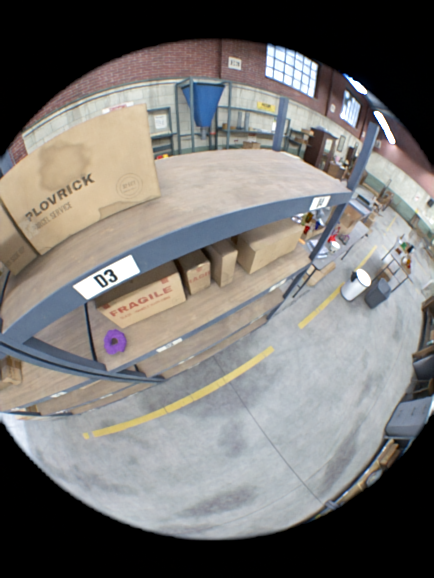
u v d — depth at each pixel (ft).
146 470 2.809
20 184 0.326
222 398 4.385
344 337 5.305
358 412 3.555
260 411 4.124
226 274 2.177
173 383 4.596
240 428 3.844
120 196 0.828
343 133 10.841
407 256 4.992
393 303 6.096
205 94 4.399
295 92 6.051
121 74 2.283
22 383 1.232
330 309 5.999
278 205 1.023
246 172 1.283
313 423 3.699
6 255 0.497
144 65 2.311
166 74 3.420
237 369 4.881
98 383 2.769
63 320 2.004
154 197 0.966
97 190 0.707
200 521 1.537
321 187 1.281
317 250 2.508
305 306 6.085
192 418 4.016
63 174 0.496
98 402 3.610
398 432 1.872
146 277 1.670
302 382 4.544
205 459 3.245
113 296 1.540
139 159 0.705
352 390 4.110
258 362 4.994
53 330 1.889
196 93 4.224
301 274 3.131
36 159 0.310
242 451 3.397
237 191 1.031
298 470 2.734
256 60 3.209
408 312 5.706
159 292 1.823
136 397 4.243
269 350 5.200
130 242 0.740
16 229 0.485
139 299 1.735
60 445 2.446
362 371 4.446
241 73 4.218
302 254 2.808
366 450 2.411
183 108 5.816
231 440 3.626
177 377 4.707
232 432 3.777
